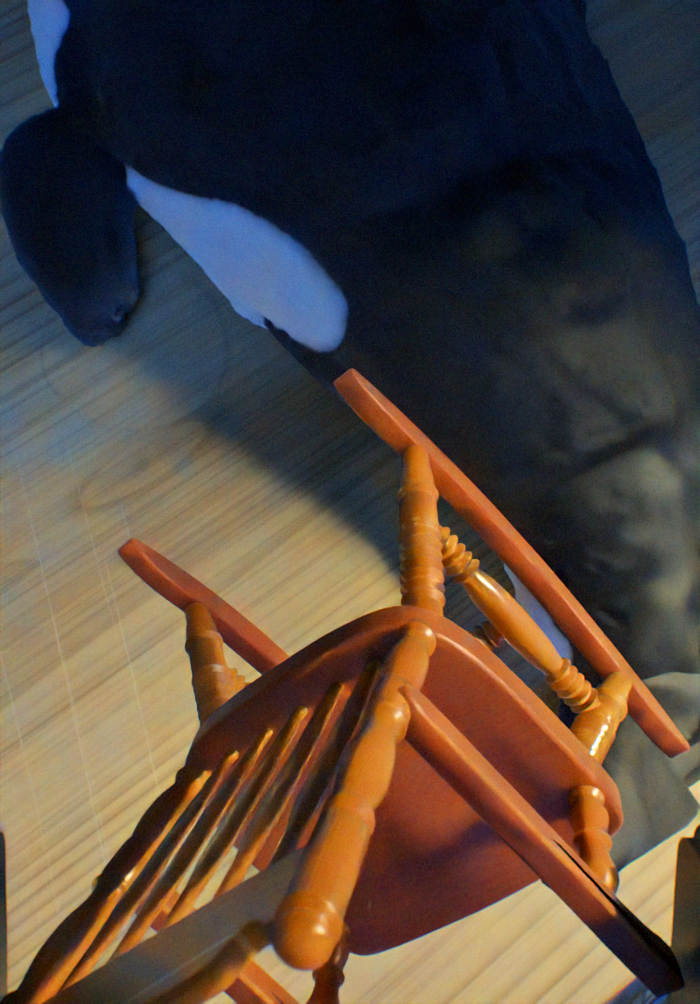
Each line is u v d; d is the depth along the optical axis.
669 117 0.396
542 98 0.294
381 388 0.304
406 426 0.139
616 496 0.293
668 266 0.298
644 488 0.292
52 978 0.099
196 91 0.304
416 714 0.099
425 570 0.125
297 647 0.335
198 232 0.321
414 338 0.291
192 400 0.353
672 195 0.389
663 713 0.155
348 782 0.085
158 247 0.366
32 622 0.330
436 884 0.132
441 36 0.286
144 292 0.361
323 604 0.340
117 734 0.324
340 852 0.075
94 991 0.085
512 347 0.285
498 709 0.119
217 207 0.309
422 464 0.137
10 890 0.311
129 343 0.356
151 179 0.325
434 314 0.288
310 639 0.336
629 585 0.299
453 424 0.297
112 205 0.334
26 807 0.317
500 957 0.318
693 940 0.109
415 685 0.104
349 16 0.289
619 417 0.289
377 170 0.287
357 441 0.355
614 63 0.400
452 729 0.102
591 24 0.404
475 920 0.320
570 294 0.283
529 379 0.286
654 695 0.306
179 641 0.333
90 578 0.335
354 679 0.120
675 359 0.294
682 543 0.298
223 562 0.340
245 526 0.344
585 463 0.292
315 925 0.069
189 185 0.313
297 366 0.359
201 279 0.364
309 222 0.293
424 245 0.287
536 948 0.320
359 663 0.119
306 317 0.306
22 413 0.347
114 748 0.323
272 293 0.311
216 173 0.305
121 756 0.323
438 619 0.118
